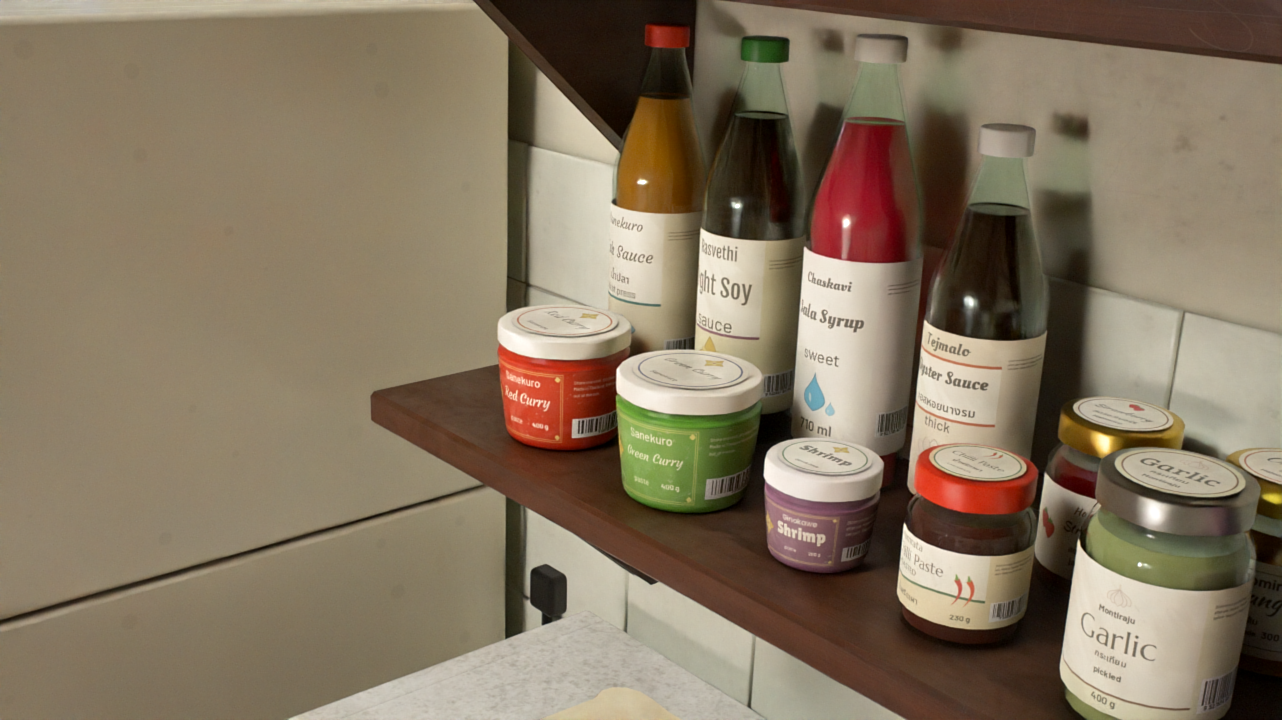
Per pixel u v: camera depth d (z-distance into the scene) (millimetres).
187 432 1081
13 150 944
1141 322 812
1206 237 778
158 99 998
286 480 1149
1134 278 816
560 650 1154
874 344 864
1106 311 828
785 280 933
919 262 866
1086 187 829
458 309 1214
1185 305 795
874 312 857
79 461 1031
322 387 1147
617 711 972
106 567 1067
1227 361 776
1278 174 742
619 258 1010
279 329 1108
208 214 1045
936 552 708
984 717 664
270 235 1082
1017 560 706
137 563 1083
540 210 1230
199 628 1133
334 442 1169
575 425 946
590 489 897
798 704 1094
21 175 952
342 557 1204
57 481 1025
